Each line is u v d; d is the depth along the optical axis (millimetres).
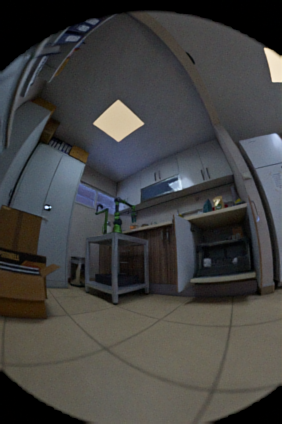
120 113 1388
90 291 1356
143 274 1605
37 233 838
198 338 411
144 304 1032
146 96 1151
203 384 123
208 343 349
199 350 314
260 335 250
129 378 181
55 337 310
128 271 1771
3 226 561
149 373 211
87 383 119
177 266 1023
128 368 234
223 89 863
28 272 564
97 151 2094
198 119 1466
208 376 153
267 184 868
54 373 104
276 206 786
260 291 721
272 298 532
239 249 1372
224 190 1792
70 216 1577
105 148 2054
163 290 1372
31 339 208
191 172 1936
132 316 750
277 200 784
